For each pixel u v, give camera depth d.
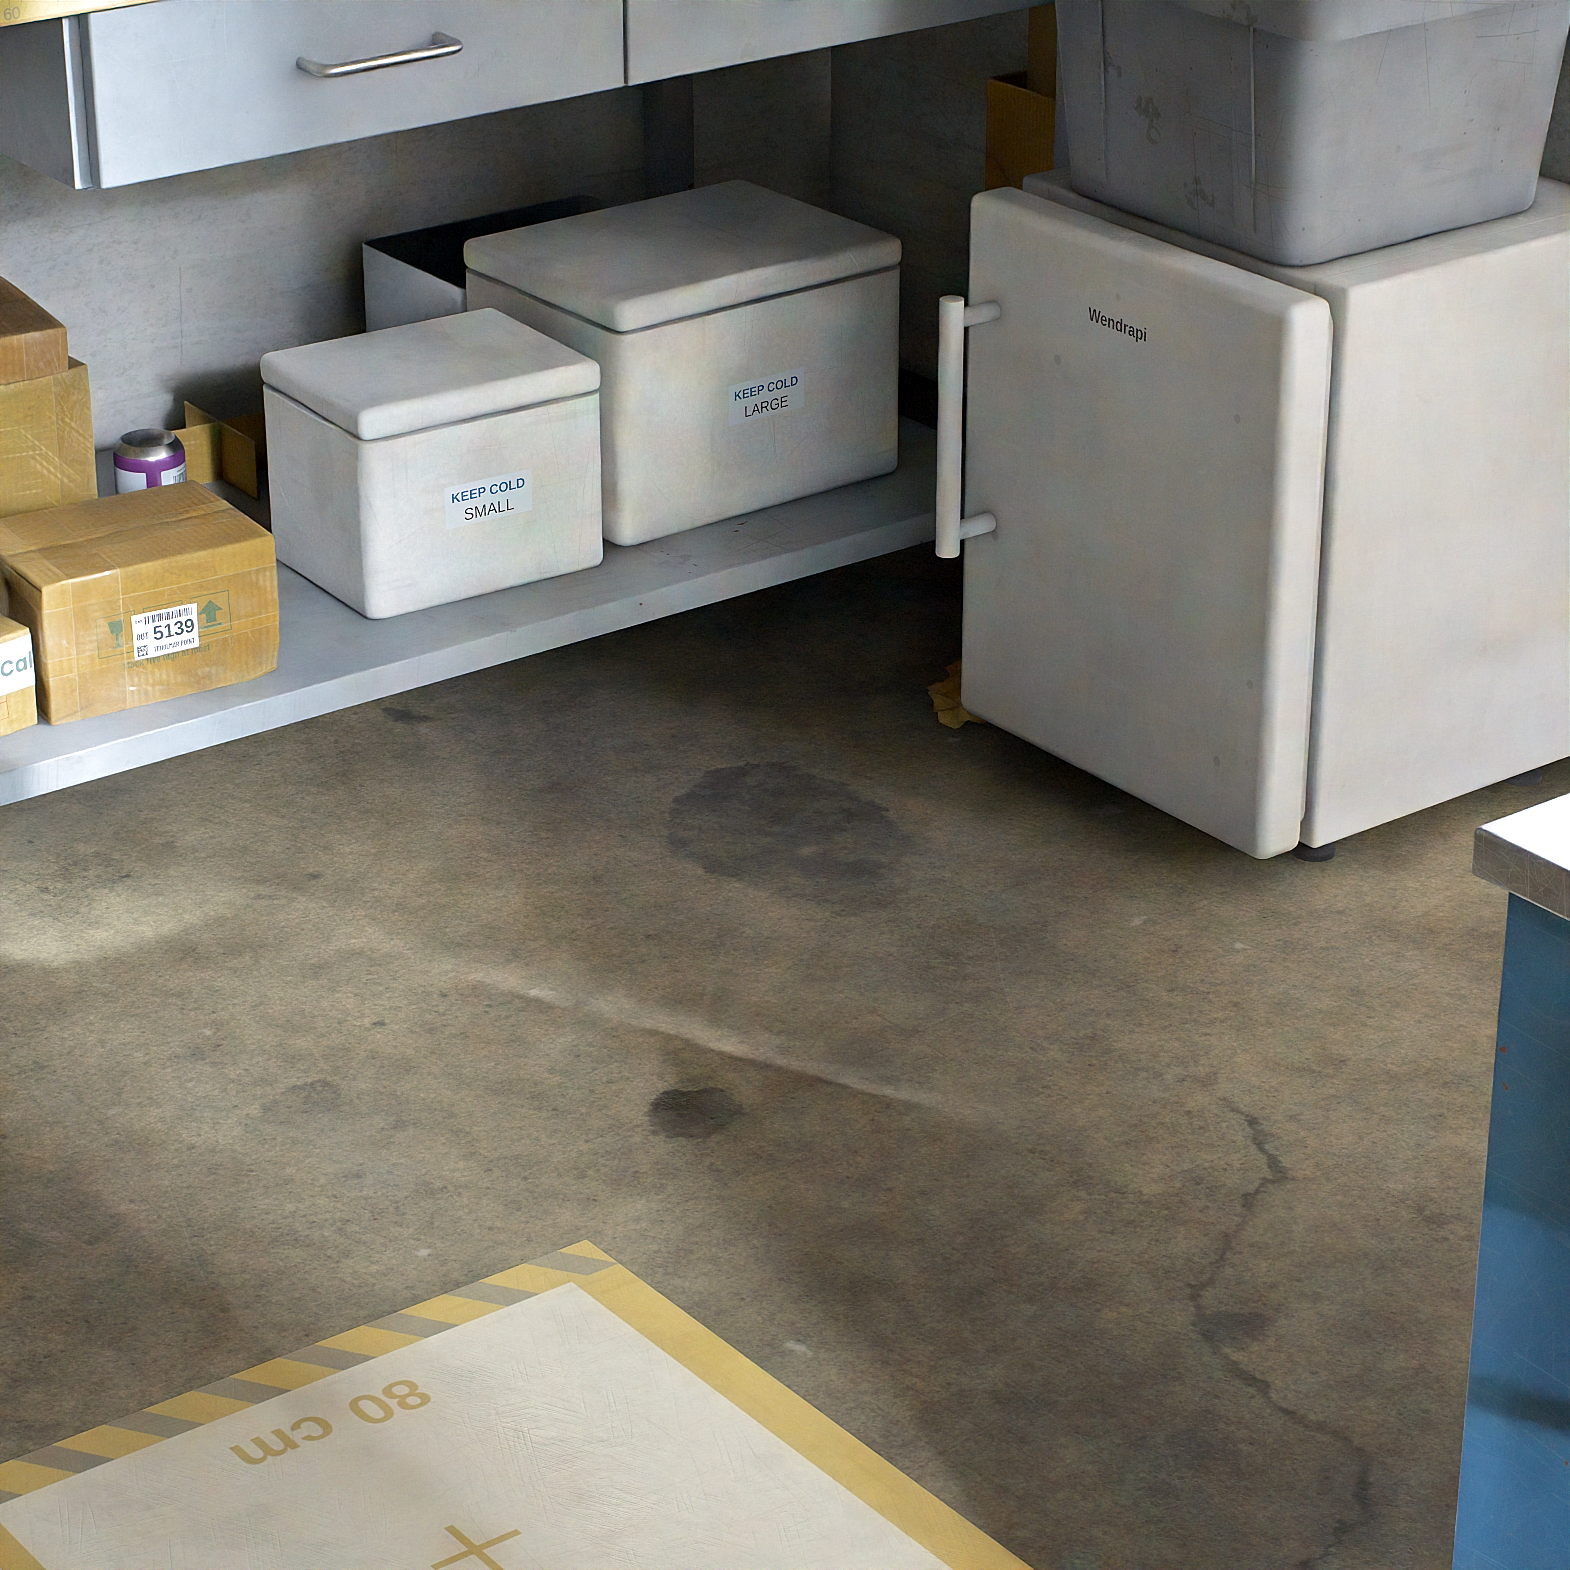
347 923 3.504
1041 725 3.716
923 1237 3.032
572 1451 2.776
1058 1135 3.170
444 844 3.646
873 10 3.540
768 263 3.792
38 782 3.358
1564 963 1.860
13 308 3.662
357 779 3.772
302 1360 2.879
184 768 3.795
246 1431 2.798
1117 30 3.449
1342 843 3.647
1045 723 3.711
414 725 3.884
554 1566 2.656
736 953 3.452
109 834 3.665
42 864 3.609
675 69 3.432
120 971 3.423
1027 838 3.657
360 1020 3.343
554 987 3.396
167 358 4.068
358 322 4.194
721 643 4.066
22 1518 2.705
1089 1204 3.075
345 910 3.526
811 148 4.482
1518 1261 1.939
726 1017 3.348
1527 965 1.880
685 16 3.419
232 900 3.544
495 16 3.302
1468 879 3.580
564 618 3.640
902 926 3.498
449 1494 2.730
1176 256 3.430
